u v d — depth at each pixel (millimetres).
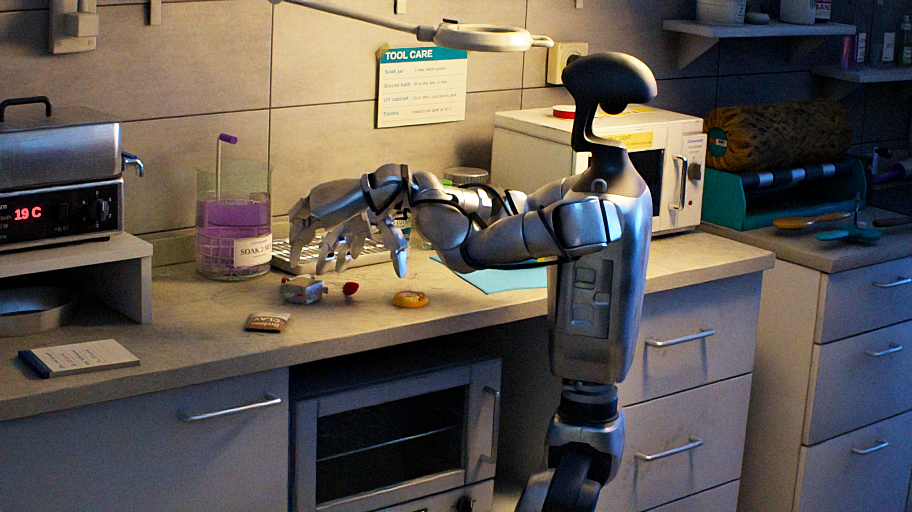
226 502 2276
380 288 2574
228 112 2677
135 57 2532
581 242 2125
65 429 2069
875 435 3329
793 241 3179
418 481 2576
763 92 3602
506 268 2187
